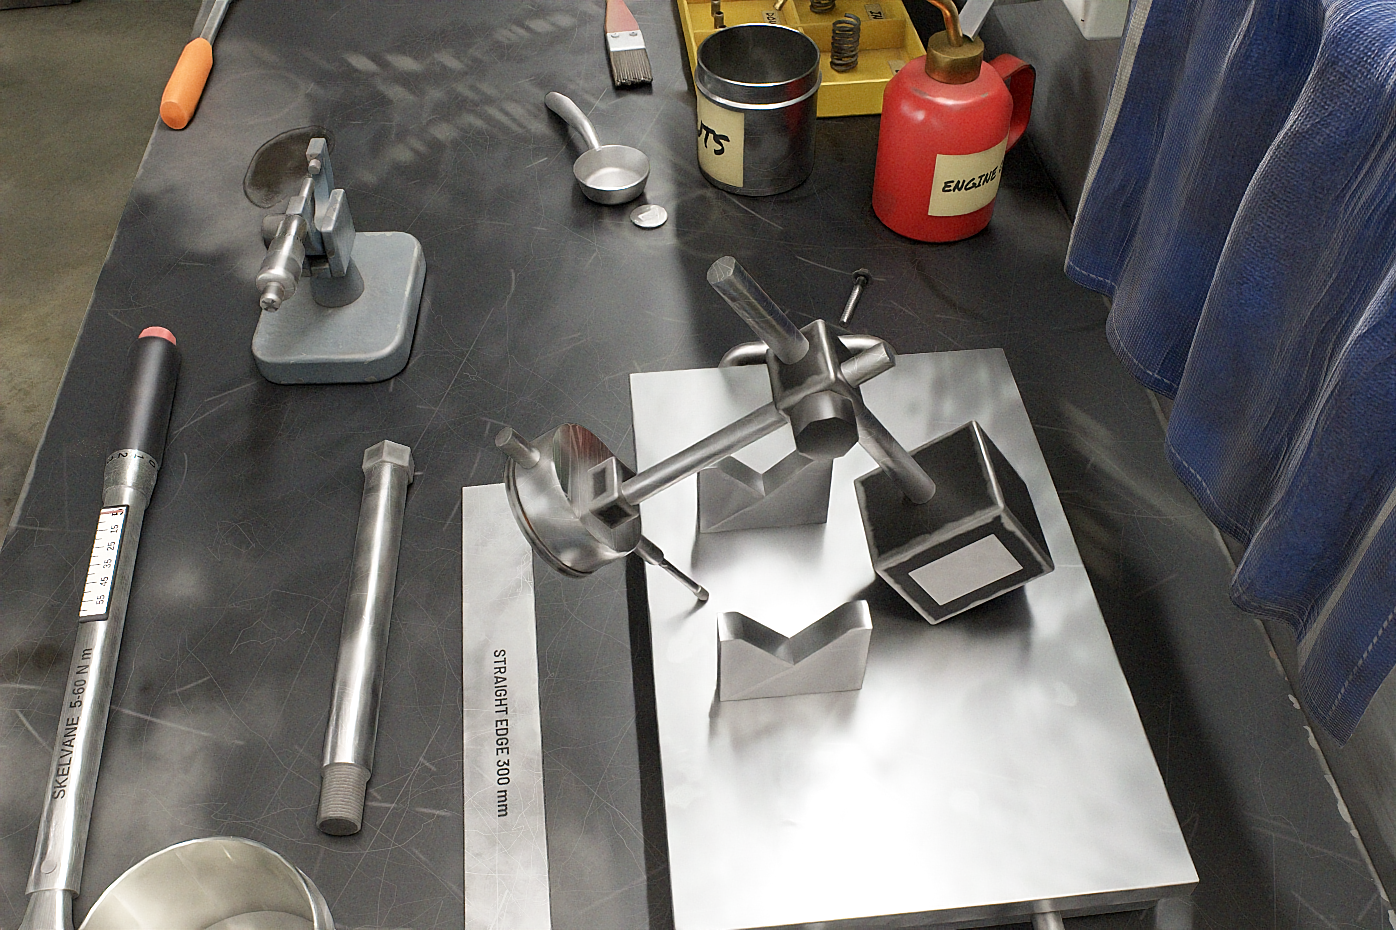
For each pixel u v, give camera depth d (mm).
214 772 556
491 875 517
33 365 2008
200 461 685
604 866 525
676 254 801
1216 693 577
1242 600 452
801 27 942
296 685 587
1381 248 372
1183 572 624
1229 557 630
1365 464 387
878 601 554
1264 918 504
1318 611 430
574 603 617
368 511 630
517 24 1005
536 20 1009
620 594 620
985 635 541
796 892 464
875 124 899
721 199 840
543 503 472
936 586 521
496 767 551
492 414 706
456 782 552
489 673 584
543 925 503
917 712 516
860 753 503
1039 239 807
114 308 774
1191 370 480
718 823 484
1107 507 654
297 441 694
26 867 525
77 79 2613
